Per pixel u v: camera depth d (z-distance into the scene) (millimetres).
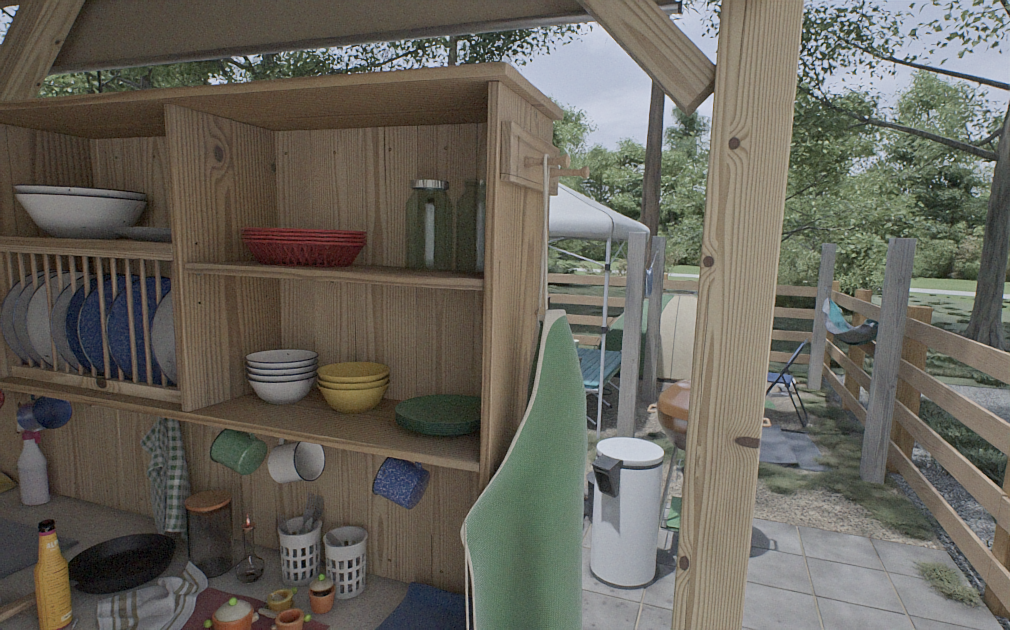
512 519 980
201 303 1187
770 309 1089
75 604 1268
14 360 1419
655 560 3041
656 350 6471
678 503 3522
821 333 7253
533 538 977
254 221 1302
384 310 1305
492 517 966
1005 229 10395
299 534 1341
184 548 1507
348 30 1516
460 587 1335
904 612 2839
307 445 1276
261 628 1209
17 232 1403
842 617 2782
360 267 1177
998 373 2957
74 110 1184
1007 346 11396
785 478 4449
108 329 1243
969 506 4081
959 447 5117
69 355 1331
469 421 1054
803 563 3255
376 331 1320
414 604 1268
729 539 1172
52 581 1163
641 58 1131
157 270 1216
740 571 1173
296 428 1102
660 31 1113
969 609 2879
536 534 976
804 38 9169
